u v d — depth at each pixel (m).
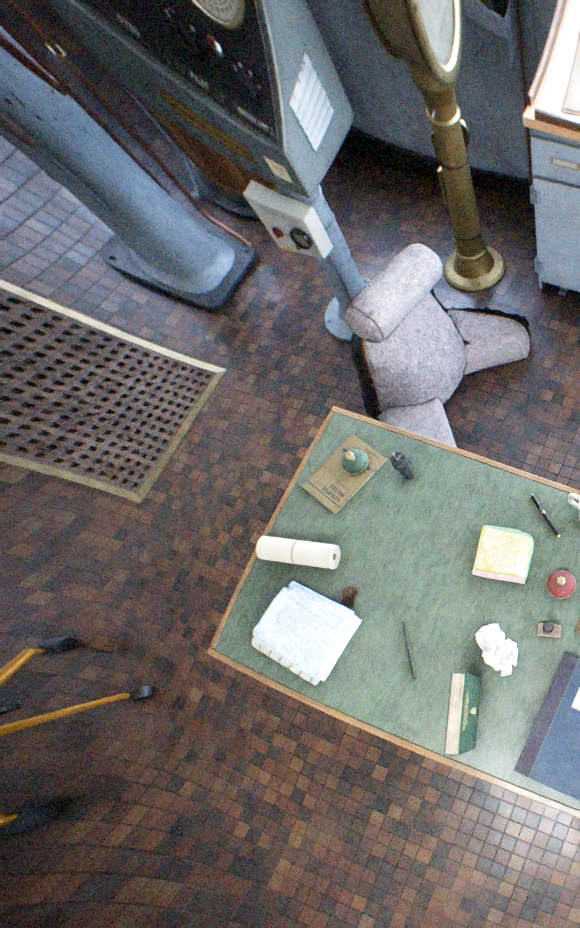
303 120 1.603
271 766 1.976
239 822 1.913
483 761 1.193
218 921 1.831
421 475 1.386
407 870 1.882
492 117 2.447
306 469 1.389
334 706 1.222
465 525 1.349
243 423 2.394
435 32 1.664
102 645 2.099
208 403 2.428
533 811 1.951
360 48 2.509
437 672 1.247
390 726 1.212
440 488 1.376
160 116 2.557
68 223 2.666
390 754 2.001
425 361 2.119
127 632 2.114
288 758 1.987
